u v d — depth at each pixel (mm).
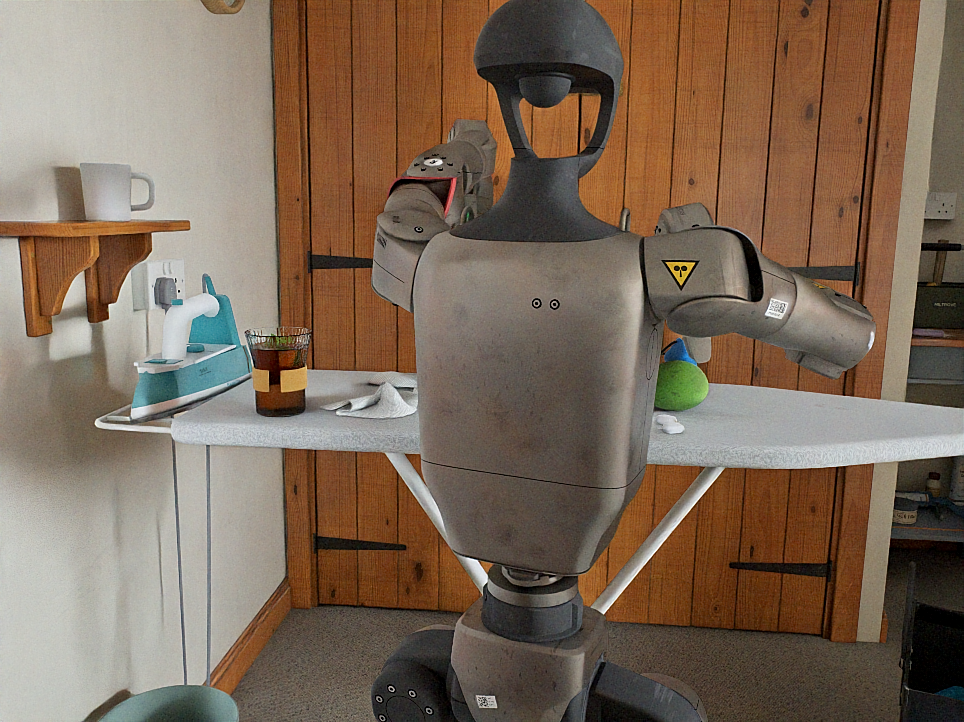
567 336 674
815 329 731
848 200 2123
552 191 700
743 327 700
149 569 1633
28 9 1217
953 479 2825
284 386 1073
